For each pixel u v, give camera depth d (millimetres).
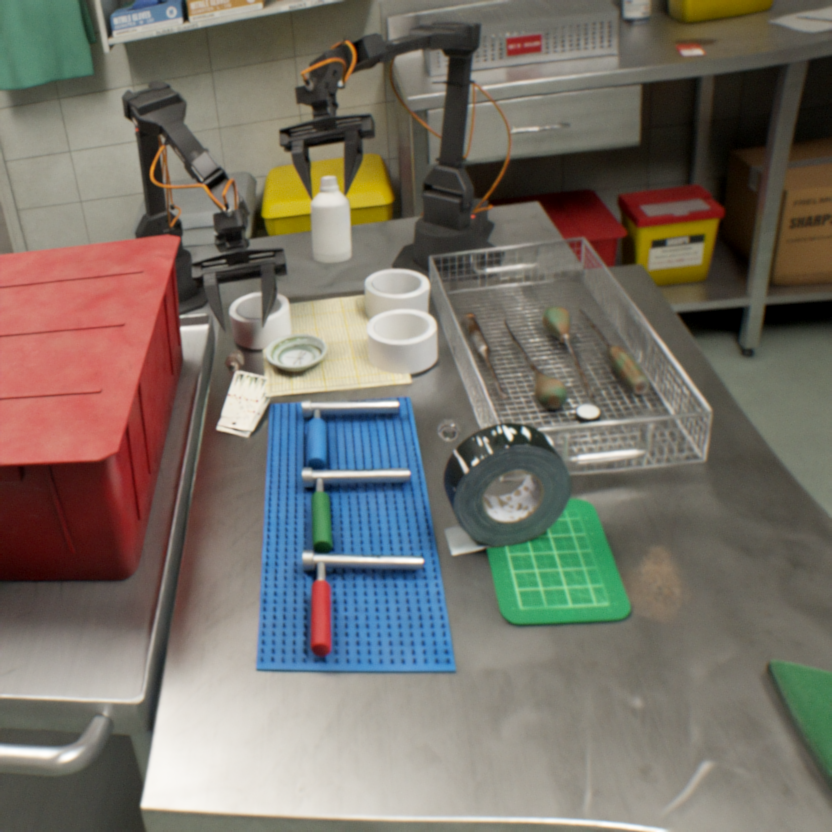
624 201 2619
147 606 1015
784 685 712
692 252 2541
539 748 731
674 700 736
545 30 2382
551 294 1367
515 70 2414
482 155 2434
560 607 852
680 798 669
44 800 1182
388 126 3036
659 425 964
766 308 2721
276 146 3156
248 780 777
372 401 1181
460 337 1218
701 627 791
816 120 2703
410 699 810
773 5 2456
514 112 2362
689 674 754
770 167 2280
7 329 1257
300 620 920
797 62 2156
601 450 1032
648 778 685
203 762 803
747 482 931
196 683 883
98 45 3133
